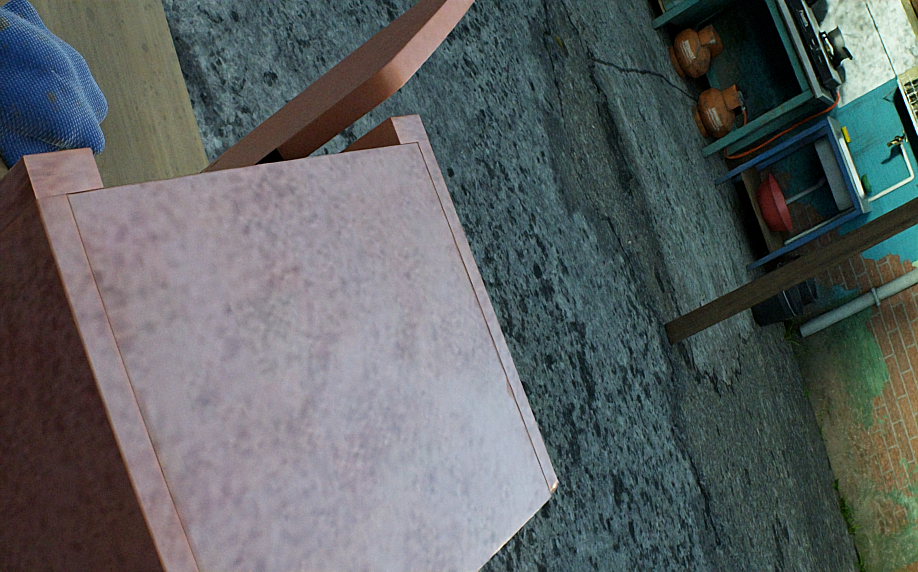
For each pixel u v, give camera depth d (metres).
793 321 5.824
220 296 0.157
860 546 5.679
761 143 5.839
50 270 0.133
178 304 0.149
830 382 5.723
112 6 0.518
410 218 0.213
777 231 5.729
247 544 0.144
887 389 5.528
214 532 0.139
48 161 0.137
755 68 5.813
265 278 0.168
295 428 0.161
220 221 0.163
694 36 5.608
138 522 0.131
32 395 0.140
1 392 0.144
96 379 0.132
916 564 5.540
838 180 5.206
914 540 5.484
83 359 0.132
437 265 0.216
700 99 5.638
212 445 0.145
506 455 0.213
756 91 5.824
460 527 0.190
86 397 0.133
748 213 5.924
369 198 0.203
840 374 5.684
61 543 0.142
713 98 5.571
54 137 0.428
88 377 0.132
